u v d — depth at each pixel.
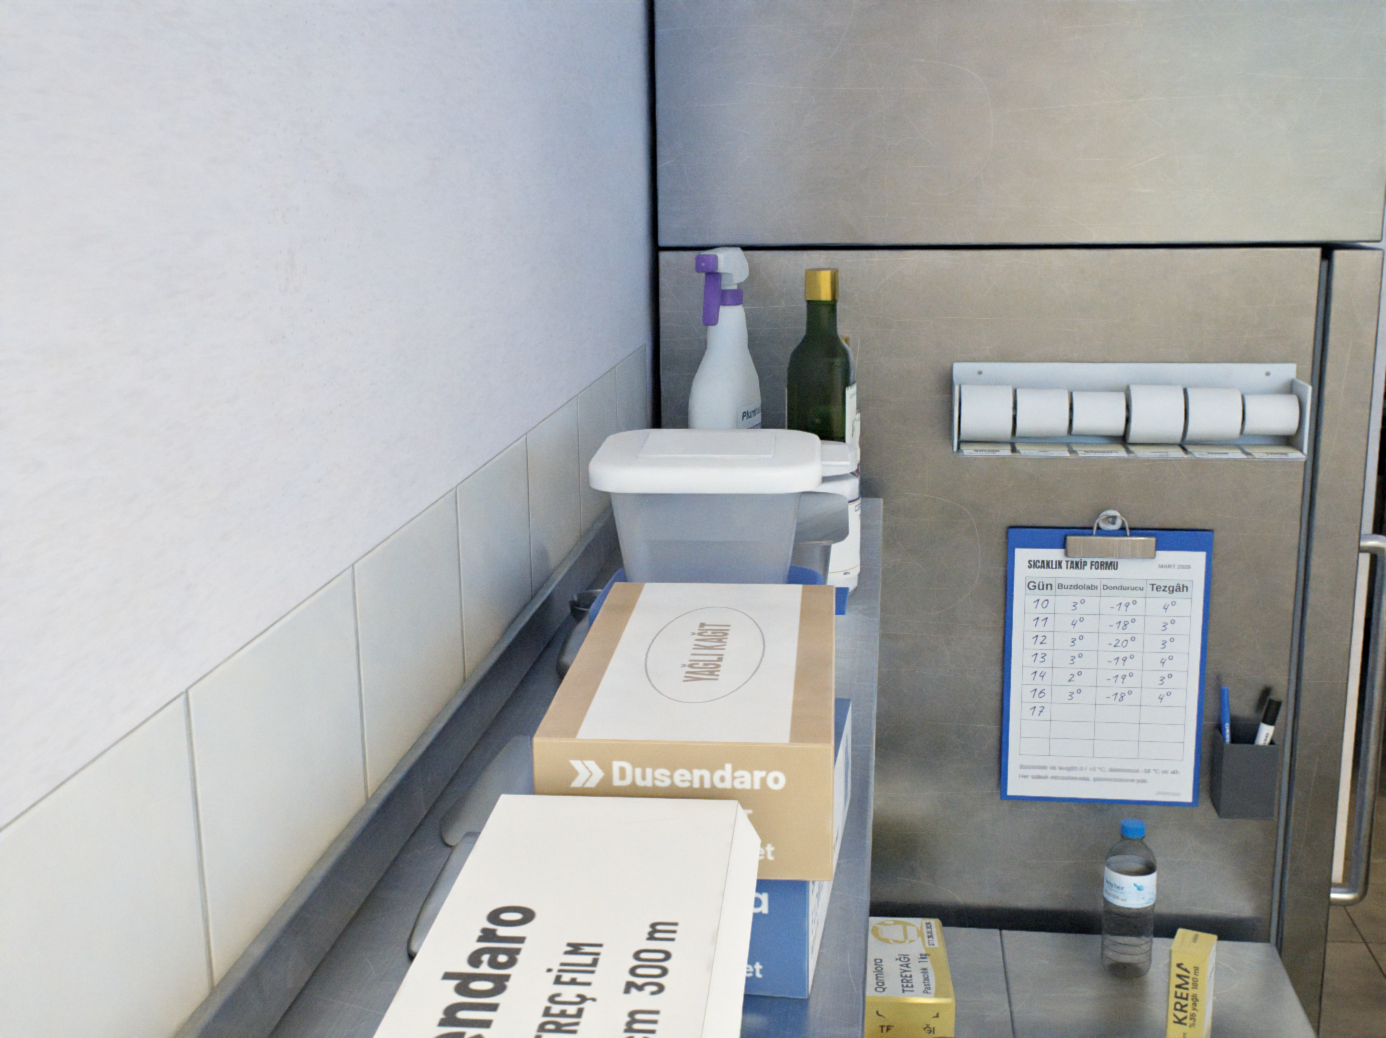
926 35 1.707
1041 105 1.707
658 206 1.786
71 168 0.538
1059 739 1.845
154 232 0.600
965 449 1.714
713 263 1.592
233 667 0.675
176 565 0.623
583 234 1.426
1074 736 1.842
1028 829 1.891
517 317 1.181
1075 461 1.787
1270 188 1.696
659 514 1.236
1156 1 1.669
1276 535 1.777
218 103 0.654
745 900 0.612
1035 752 1.851
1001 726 1.867
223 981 0.662
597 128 1.485
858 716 1.080
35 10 0.514
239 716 0.682
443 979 0.534
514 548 1.177
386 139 0.871
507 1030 0.502
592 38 1.454
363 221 0.835
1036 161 1.721
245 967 0.673
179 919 0.627
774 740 0.687
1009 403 1.716
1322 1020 3.361
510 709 1.103
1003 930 1.888
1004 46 1.699
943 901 1.926
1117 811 1.872
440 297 0.979
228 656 0.673
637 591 0.926
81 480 0.549
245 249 0.684
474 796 0.929
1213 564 1.793
